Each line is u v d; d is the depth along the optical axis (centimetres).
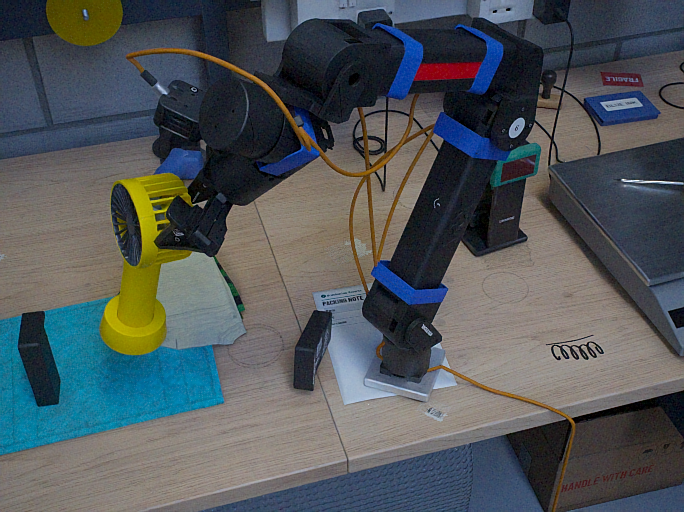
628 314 125.7
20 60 152.1
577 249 136.2
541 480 180.9
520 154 123.8
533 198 145.7
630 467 177.9
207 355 119.6
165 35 156.5
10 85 154.4
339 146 157.0
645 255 123.7
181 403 113.5
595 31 182.2
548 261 134.1
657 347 121.0
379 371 115.8
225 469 106.6
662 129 160.6
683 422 149.0
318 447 108.9
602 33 183.0
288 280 131.2
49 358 110.9
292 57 79.6
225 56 154.4
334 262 134.1
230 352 120.6
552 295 128.7
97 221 141.6
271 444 109.3
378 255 106.1
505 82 93.9
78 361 118.9
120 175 150.8
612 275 131.8
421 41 84.8
